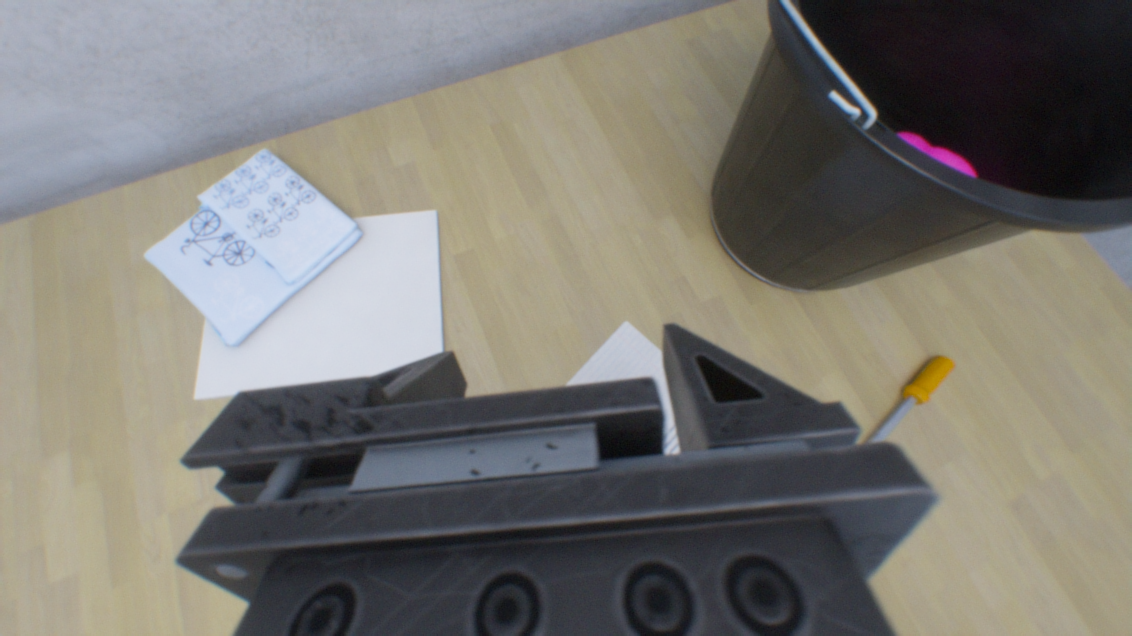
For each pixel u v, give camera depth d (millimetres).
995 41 374
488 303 479
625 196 532
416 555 53
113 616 369
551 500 52
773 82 316
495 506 53
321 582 52
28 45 397
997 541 417
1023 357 482
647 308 484
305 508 57
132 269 476
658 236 515
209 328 445
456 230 507
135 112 492
